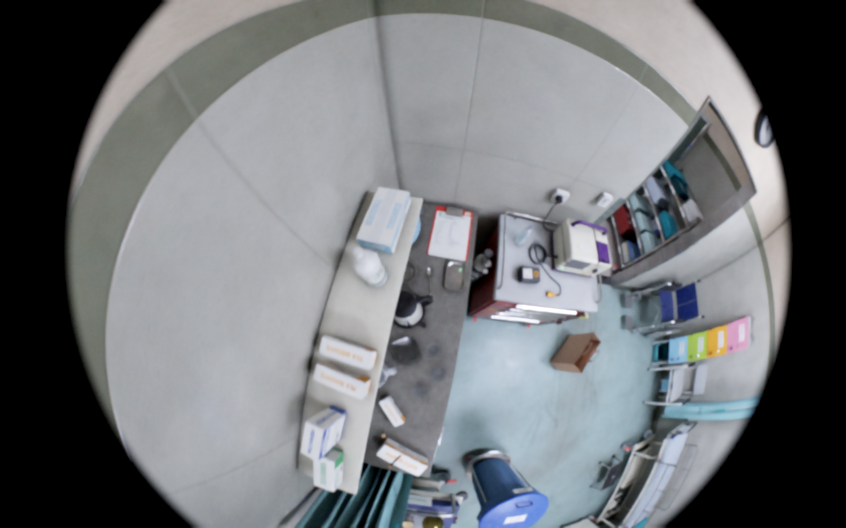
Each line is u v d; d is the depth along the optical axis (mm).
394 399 865
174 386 95
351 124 532
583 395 1453
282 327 397
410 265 1130
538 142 753
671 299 1313
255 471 182
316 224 495
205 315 189
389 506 428
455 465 1245
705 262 851
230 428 178
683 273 1182
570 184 902
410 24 411
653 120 392
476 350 1725
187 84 74
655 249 1318
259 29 122
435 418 825
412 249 1192
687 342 941
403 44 486
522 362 1662
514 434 1360
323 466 323
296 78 264
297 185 388
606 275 1989
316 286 540
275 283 368
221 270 225
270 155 286
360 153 645
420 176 1133
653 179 1366
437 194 1252
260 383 302
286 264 400
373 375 520
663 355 1451
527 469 1154
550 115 618
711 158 575
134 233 65
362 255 487
